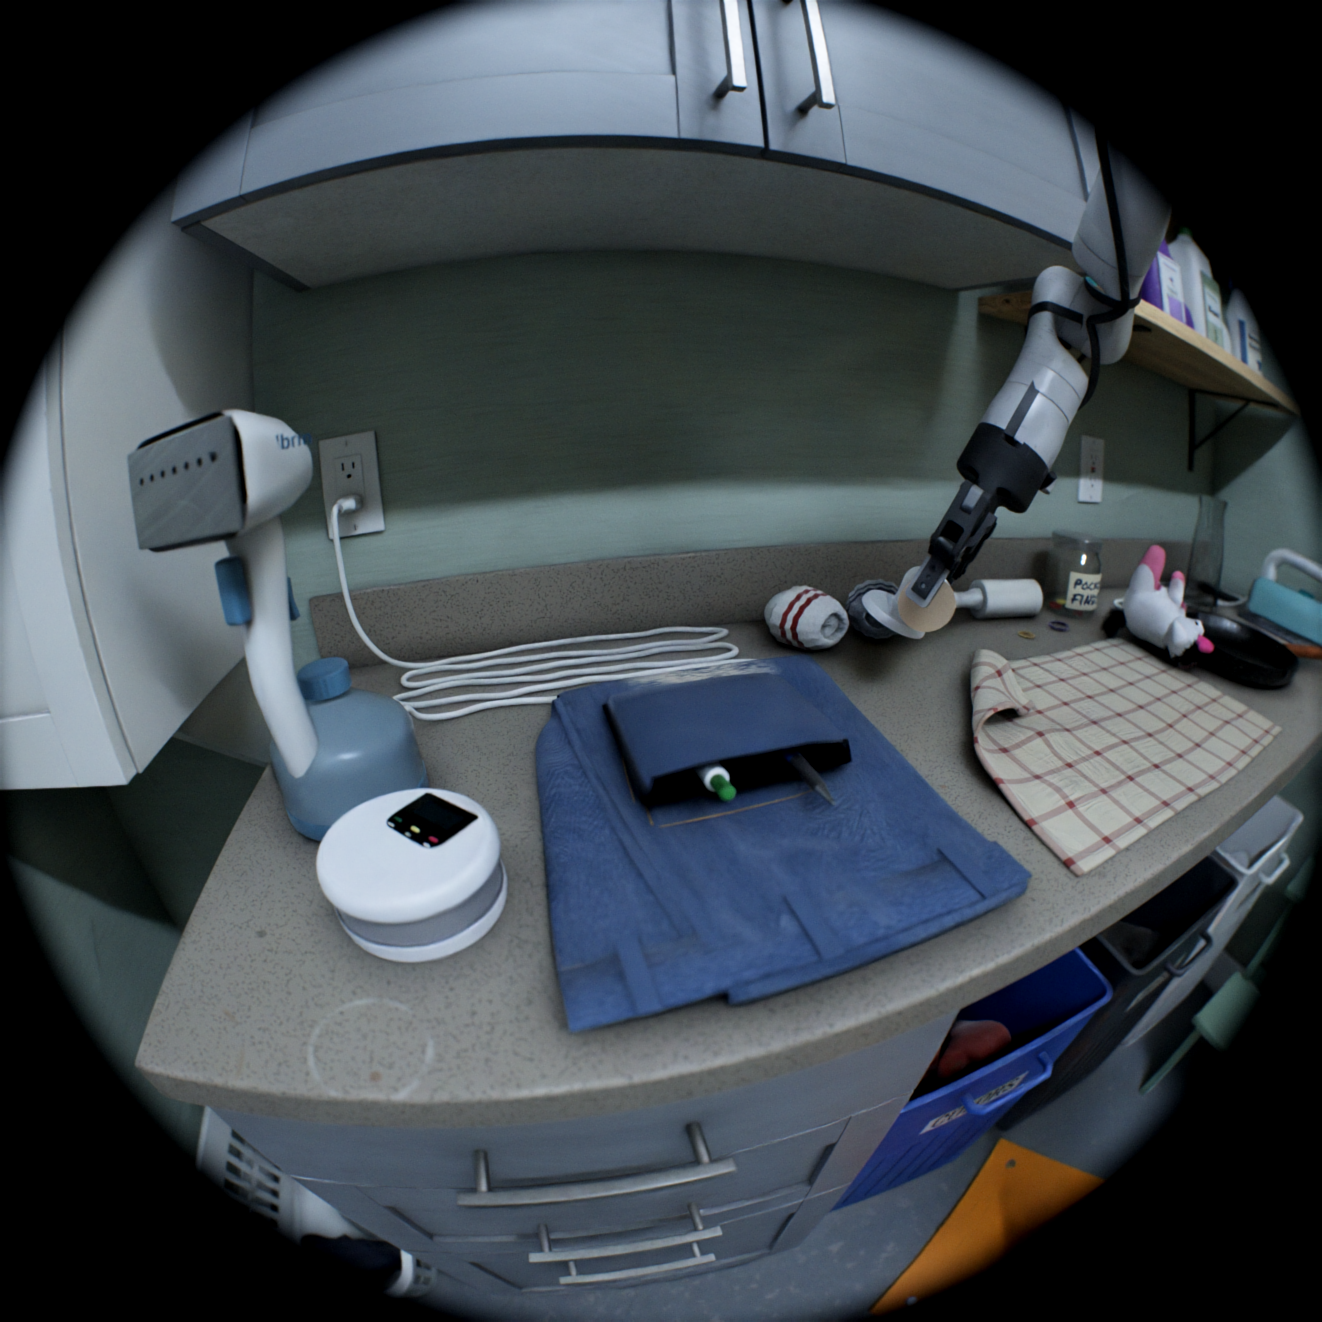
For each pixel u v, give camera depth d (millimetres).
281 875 335
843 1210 703
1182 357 577
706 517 716
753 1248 544
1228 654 513
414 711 513
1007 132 320
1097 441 797
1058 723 478
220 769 681
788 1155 349
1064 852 325
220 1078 184
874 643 680
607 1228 376
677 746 382
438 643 680
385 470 611
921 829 336
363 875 280
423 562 660
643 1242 322
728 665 555
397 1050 227
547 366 611
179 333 348
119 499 298
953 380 715
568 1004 245
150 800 665
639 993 244
